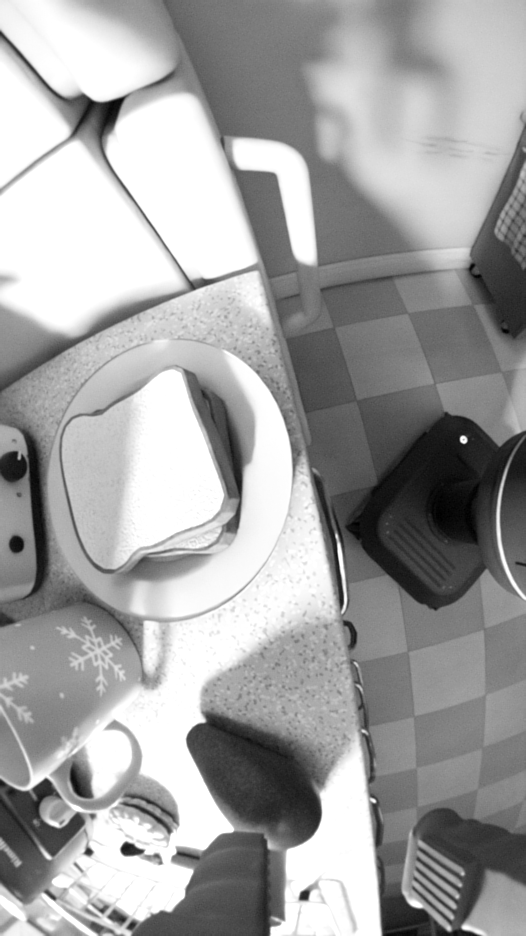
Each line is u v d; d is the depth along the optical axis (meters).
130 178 0.125
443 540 0.813
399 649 1.003
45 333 0.224
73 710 0.133
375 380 1.080
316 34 0.189
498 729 0.881
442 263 1.007
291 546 0.196
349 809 0.172
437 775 0.910
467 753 0.897
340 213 0.765
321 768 0.180
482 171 0.531
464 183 0.598
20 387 0.254
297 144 0.506
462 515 0.618
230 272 0.224
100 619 0.203
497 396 0.989
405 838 0.884
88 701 0.147
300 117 0.424
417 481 0.843
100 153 0.102
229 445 0.192
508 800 0.798
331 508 0.297
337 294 1.125
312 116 0.421
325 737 0.182
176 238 0.186
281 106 0.390
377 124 0.435
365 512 0.905
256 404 0.188
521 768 0.818
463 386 1.017
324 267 1.021
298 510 0.197
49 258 0.151
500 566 0.371
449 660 0.962
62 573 0.229
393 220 0.797
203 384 0.197
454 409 1.020
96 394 0.212
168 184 0.130
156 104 0.079
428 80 0.270
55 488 0.213
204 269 0.216
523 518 0.301
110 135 0.097
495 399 0.990
